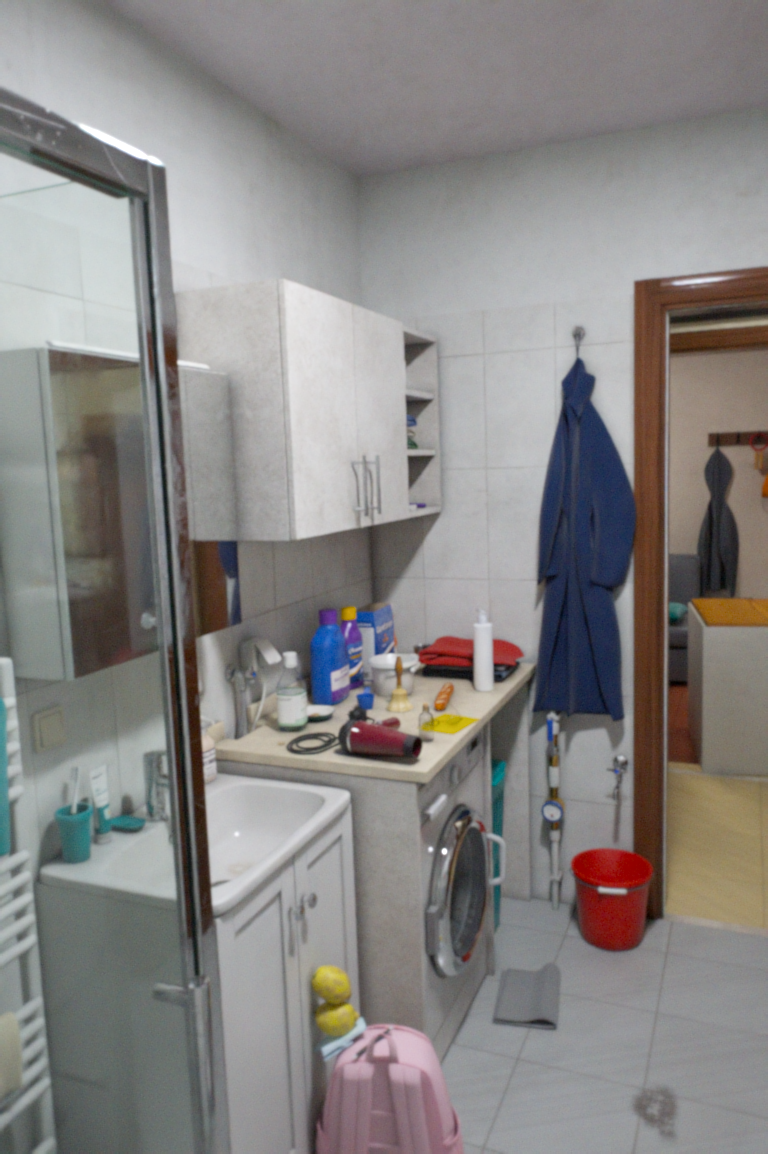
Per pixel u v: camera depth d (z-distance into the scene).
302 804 2.137
